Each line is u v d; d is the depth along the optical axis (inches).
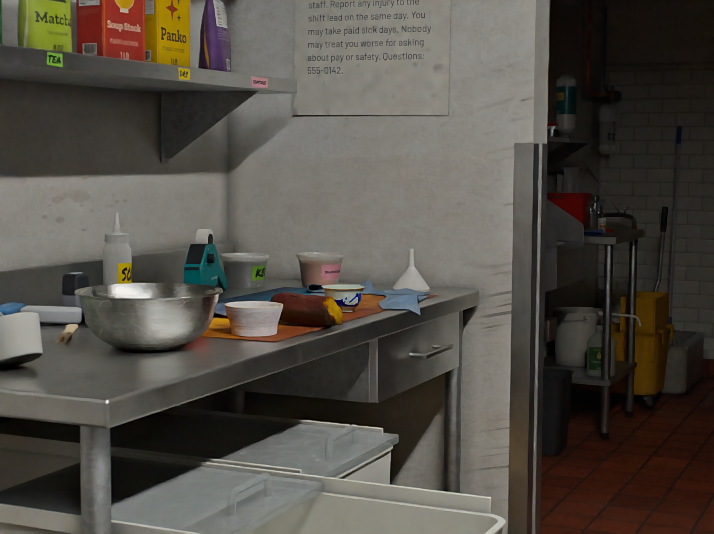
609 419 228.79
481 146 118.31
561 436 202.17
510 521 119.97
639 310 235.21
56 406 66.05
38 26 89.81
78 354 79.21
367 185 123.51
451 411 118.51
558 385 199.25
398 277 122.90
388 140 122.21
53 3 90.90
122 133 112.66
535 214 117.67
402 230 122.34
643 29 272.39
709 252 270.08
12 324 72.67
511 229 117.72
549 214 208.12
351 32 122.83
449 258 120.53
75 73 90.31
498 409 119.66
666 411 236.19
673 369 251.01
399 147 121.78
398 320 100.53
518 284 117.79
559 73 245.16
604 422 212.25
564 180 239.29
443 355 113.01
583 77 261.47
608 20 275.38
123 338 78.58
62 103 104.65
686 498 176.36
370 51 122.15
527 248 117.15
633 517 166.98
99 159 109.68
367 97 122.65
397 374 103.12
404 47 120.66
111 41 97.33
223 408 131.24
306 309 91.36
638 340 235.20
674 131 271.14
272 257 128.57
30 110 100.95
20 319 72.93
